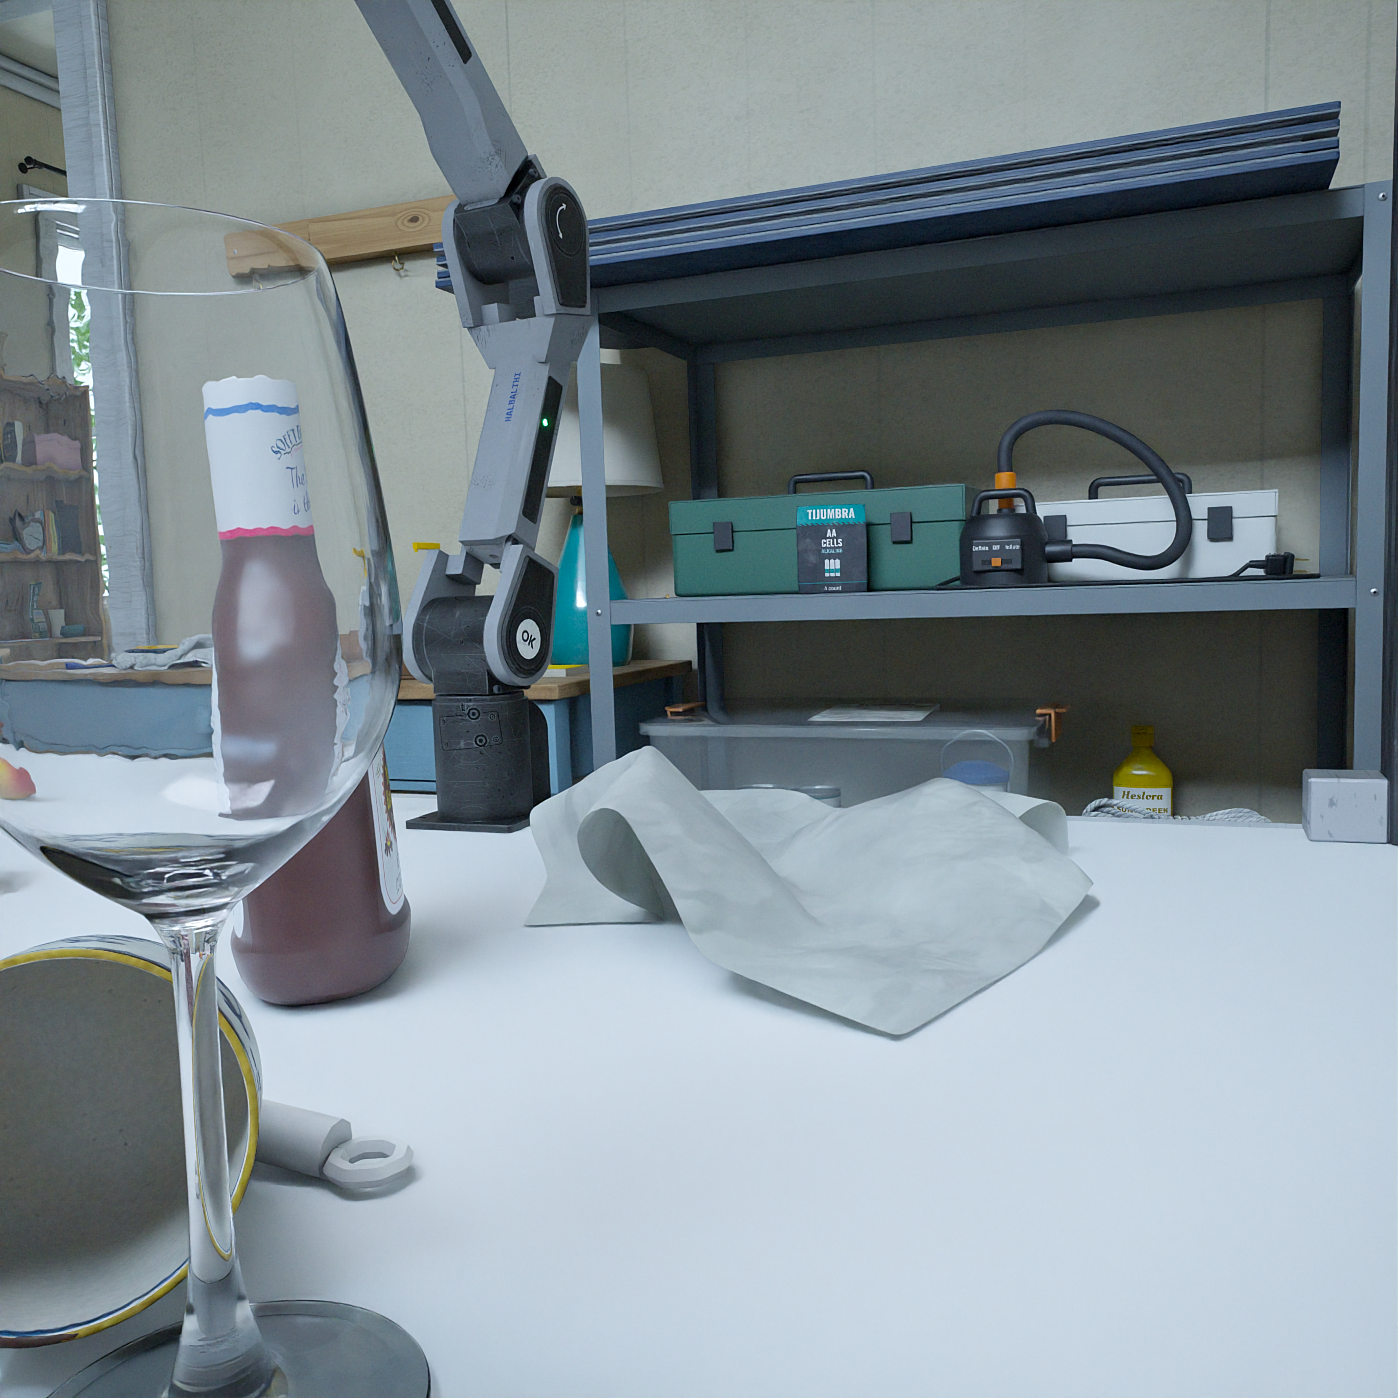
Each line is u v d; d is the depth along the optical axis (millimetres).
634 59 1917
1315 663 1654
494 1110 374
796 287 1431
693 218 1381
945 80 1754
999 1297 269
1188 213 1275
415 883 671
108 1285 268
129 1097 323
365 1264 291
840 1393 239
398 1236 303
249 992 494
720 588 1679
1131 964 492
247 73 2177
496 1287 279
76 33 2280
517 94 1994
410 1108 377
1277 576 1293
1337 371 1589
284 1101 386
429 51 768
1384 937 518
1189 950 508
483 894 641
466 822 815
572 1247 295
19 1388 250
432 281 2084
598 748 1579
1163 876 632
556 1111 371
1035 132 1717
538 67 1977
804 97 1828
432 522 2129
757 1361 249
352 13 2089
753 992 473
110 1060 323
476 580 860
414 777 1643
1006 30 1718
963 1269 280
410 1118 370
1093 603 1345
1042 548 1416
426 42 764
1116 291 1626
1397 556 670
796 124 1836
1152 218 1288
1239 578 1302
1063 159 1230
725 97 1871
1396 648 674
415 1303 274
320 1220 312
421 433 2120
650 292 1496
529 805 839
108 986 322
